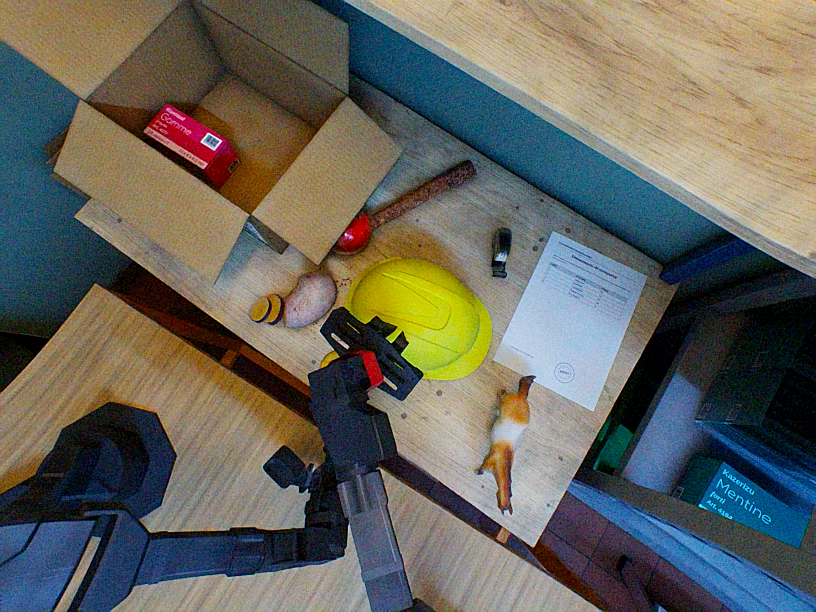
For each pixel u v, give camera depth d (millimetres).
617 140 411
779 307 861
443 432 870
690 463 824
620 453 1182
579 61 429
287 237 767
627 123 416
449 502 1679
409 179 987
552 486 852
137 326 868
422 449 862
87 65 785
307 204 778
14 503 540
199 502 801
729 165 408
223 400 841
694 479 788
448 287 782
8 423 826
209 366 854
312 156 778
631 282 943
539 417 880
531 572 786
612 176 832
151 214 780
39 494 570
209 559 524
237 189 968
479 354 897
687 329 1131
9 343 1544
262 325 909
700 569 1137
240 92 1021
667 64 431
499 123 897
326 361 886
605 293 936
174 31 856
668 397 854
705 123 417
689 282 962
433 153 1002
